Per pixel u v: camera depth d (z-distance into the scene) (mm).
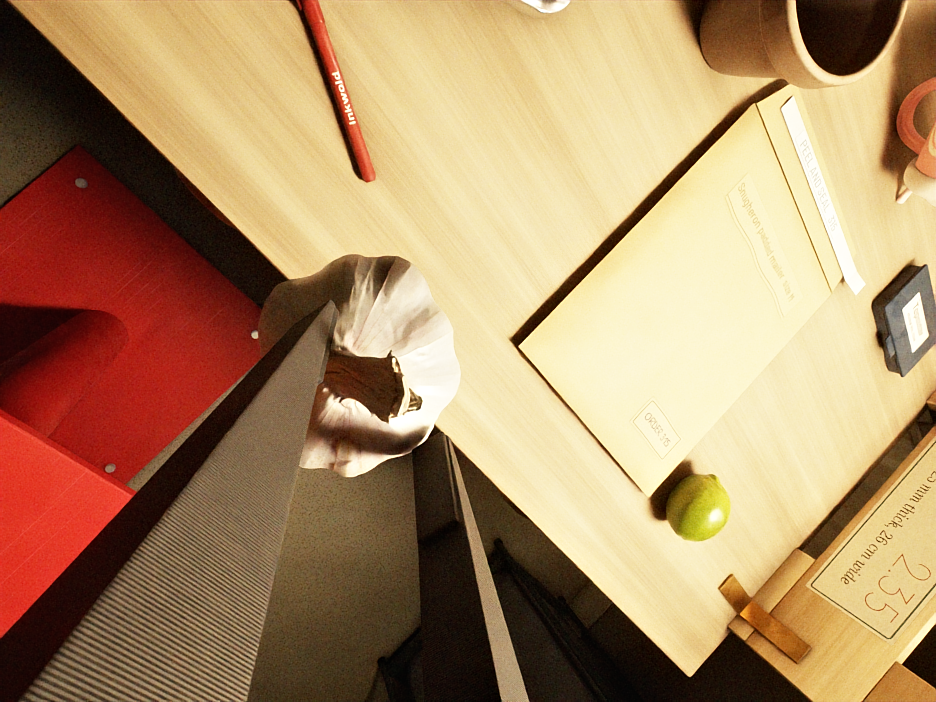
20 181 952
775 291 485
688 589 590
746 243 456
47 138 951
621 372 439
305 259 333
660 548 551
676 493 509
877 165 525
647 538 538
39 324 1009
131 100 277
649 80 397
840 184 511
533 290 406
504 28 344
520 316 407
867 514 633
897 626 544
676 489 514
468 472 1517
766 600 634
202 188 301
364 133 327
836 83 341
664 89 404
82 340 859
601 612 1741
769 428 570
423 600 97
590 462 478
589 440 470
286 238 325
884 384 636
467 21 333
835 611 585
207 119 293
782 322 506
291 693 1480
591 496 490
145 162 1018
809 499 638
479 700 76
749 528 605
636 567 543
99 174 984
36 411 628
